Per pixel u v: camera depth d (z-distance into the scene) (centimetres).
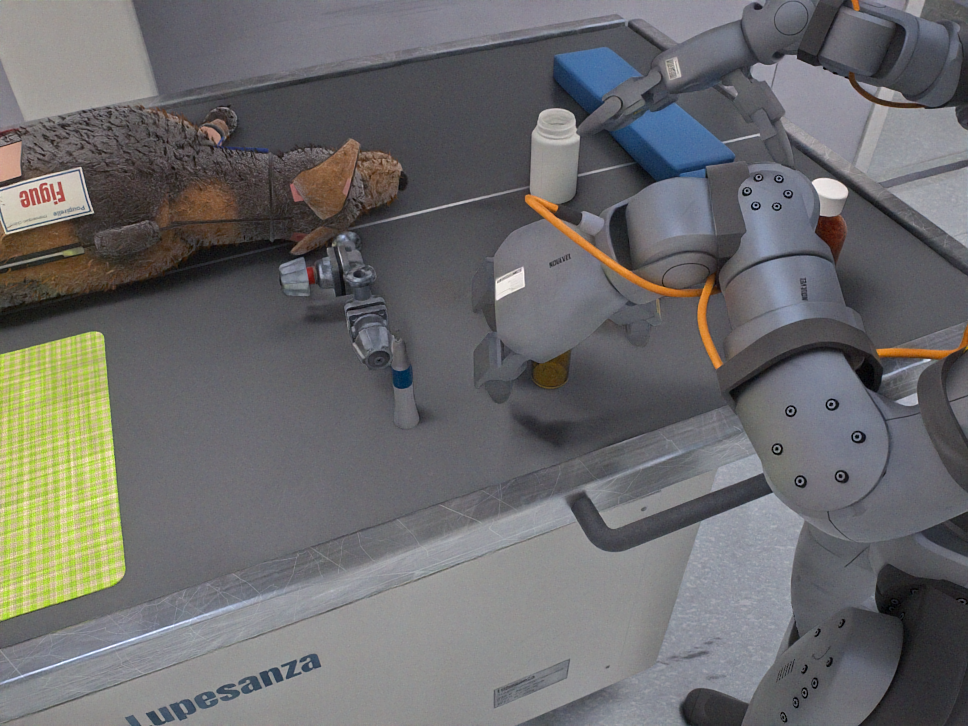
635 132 86.6
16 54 100.6
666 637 132.9
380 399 62.8
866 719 56.9
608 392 63.2
